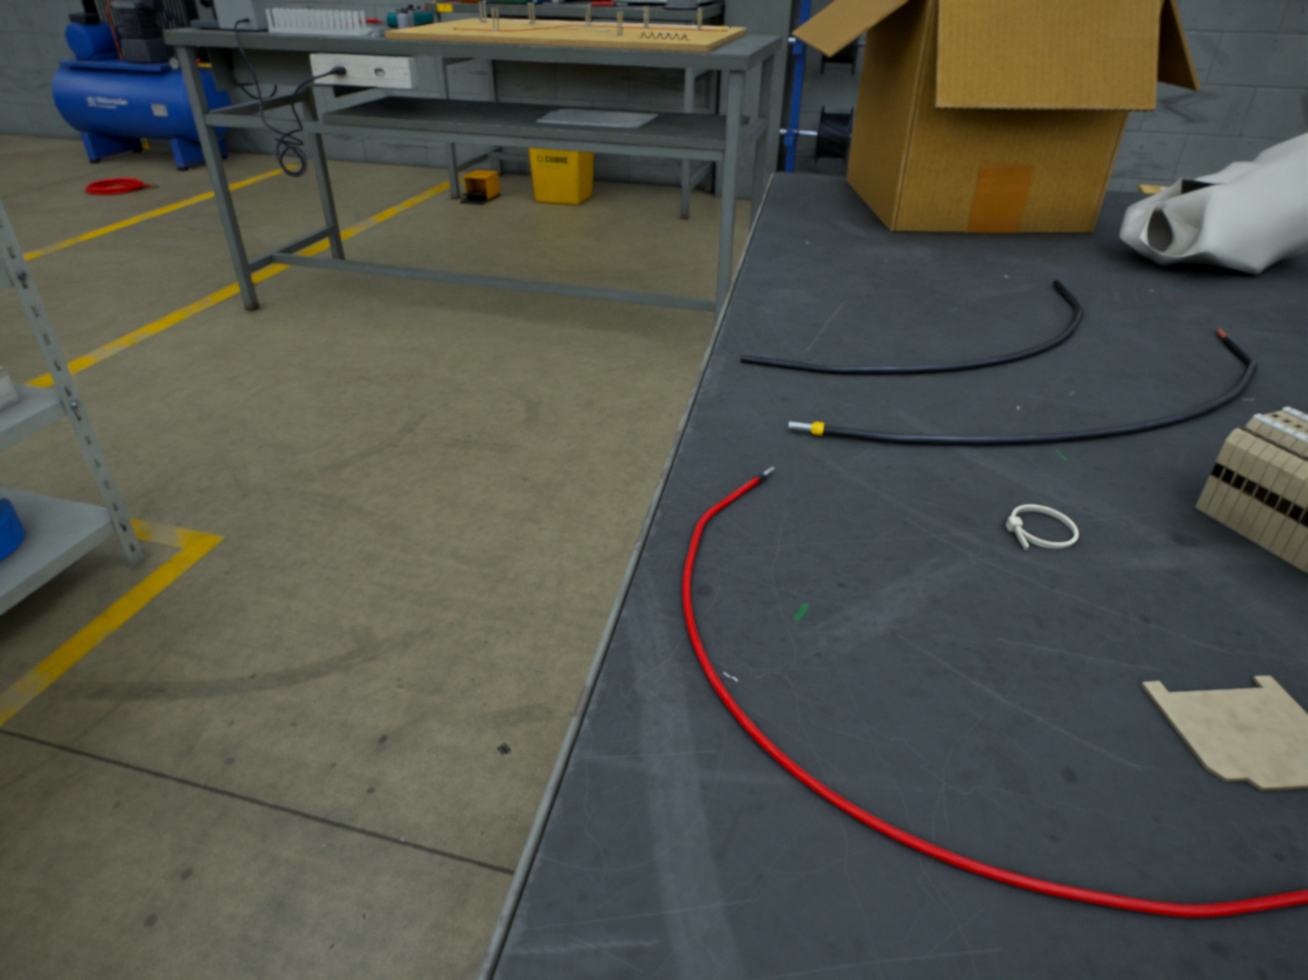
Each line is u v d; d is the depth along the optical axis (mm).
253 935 1074
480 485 1974
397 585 1663
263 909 1103
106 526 1626
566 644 1528
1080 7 668
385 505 1899
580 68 4269
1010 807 255
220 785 1264
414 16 2572
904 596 337
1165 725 282
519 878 236
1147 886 234
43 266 3259
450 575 1691
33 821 1209
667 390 2408
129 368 2492
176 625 1559
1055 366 526
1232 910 225
